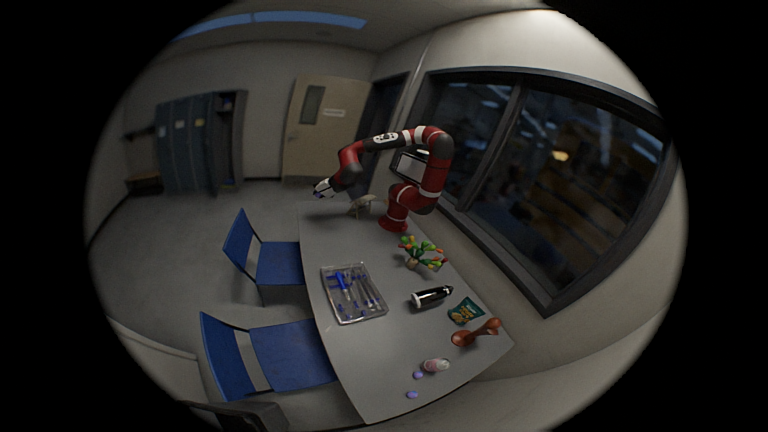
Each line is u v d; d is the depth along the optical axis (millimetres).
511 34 317
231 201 2027
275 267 991
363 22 762
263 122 2039
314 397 549
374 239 1084
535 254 2832
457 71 785
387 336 573
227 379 197
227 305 933
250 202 2137
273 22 517
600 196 1254
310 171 2717
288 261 1066
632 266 193
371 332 577
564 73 259
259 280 869
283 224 1968
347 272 820
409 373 433
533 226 2282
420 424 311
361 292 740
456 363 483
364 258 929
